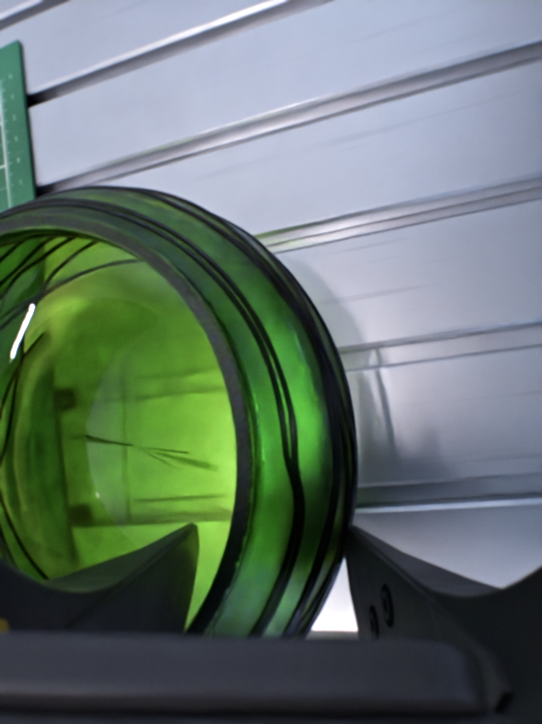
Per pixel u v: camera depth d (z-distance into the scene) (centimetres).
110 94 23.4
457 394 17.5
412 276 18.4
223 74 21.6
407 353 19.3
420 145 18.8
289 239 21.0
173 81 22.4
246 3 21.7
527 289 17.2
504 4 18.3
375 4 19.8
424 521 17.5
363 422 18.4
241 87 21.3
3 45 25.9
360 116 19.6
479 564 16.8
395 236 18.7
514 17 18.1
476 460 17.1
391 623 9.3
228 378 12.5
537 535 16.4
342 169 19.6
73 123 23.9
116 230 13.9
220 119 21.5
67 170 23.7
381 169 19.1
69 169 23.7
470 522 17.0
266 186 20.5
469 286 17.8
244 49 21.5
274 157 20.5
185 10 22.6
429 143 18.7
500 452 16.9
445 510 17.3
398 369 18.2
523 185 18.1
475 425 17.3
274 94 20.8
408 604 8.3
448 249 18.1
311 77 20.4
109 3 24.0
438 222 18.3
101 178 24.3
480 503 17.1
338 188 19.6
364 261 19.0
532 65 17.8
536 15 17.9
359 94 20.0
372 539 11.9
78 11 24.5
